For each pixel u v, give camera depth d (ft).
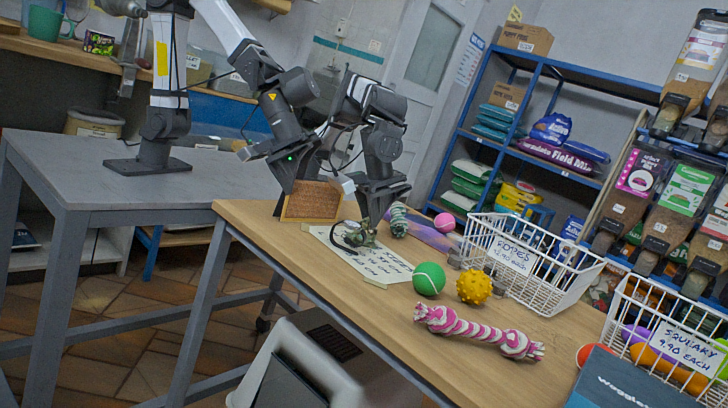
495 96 14.247
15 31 4.321
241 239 2.898
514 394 2.017
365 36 21.294
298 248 2.711
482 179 14.224
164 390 4.565
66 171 2.713
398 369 2.157
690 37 7.463
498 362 2.244
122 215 2.626
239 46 2.841
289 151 2.836
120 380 4.492
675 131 7.714
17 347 3.607
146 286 6.117
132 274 6.266
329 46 22.687
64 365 4.427
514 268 3.091
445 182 15.988
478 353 2.259
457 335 2.364
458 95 14.064
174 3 2.895
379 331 2.159
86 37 4.881
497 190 15.381
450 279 3.121
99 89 6.302
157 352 5.029
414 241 3.663
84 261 5.632
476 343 2.354
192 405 4.510
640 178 7.854
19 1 5.319
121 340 5.010
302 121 23.193
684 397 1.990
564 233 12.835
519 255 3.085
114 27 6.175
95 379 4.398
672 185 7.573
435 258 3.440
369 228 3.111
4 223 3.160
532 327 2.822
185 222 2.983
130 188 2.806
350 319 2.274
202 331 3.254
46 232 5.929
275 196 3.668
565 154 12.527
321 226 3.207
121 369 4.626
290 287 7.483
